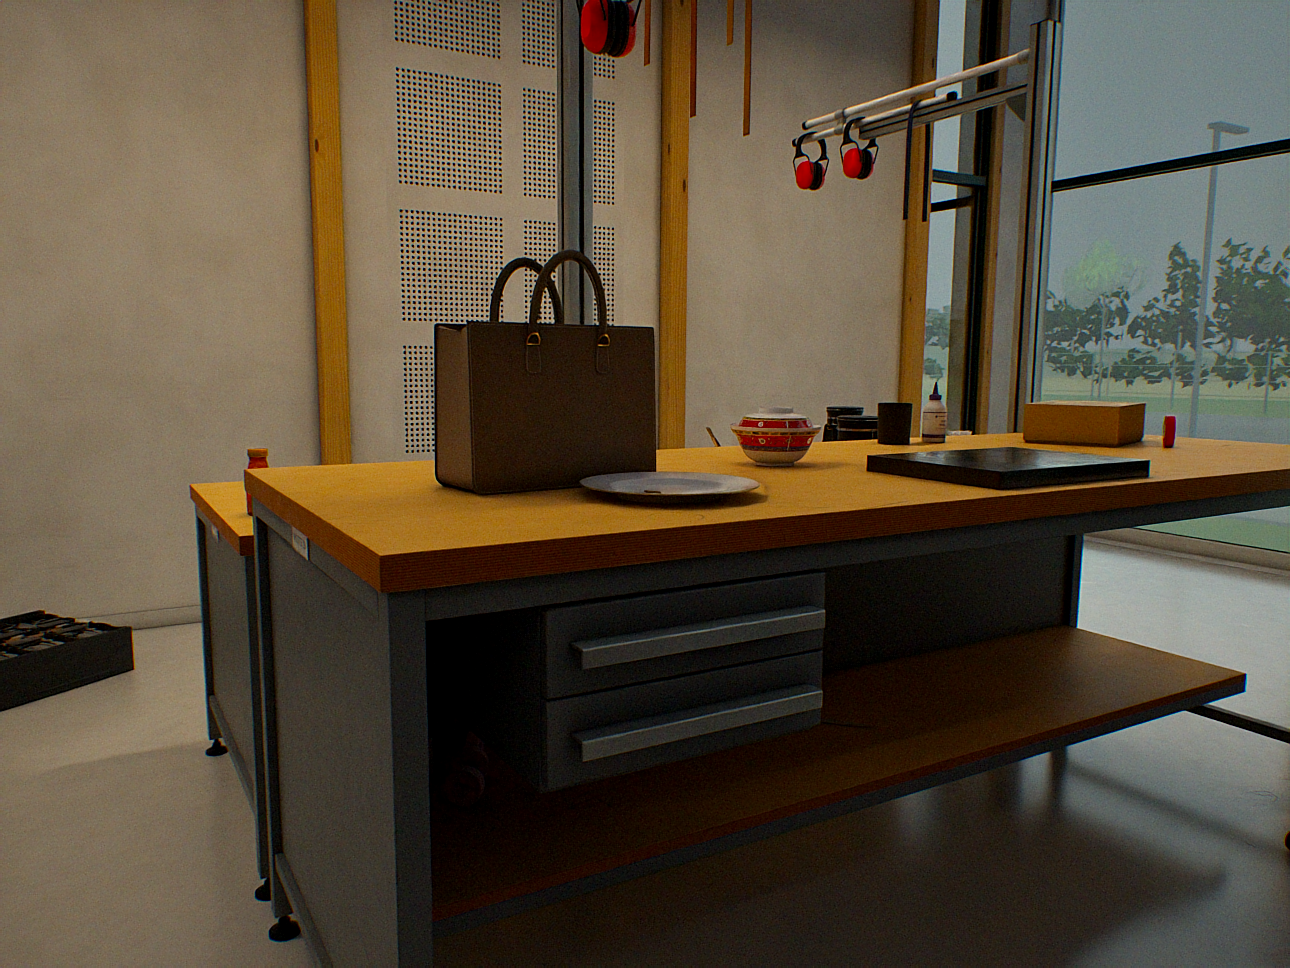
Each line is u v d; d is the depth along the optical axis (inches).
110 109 144.90
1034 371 112.53
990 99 114.23
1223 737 113.03
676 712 47.31
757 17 201.15
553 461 58.55
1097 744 110.68
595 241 188.34
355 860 50.79
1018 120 244.40
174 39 148.06
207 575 103.44
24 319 142.55
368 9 161.88
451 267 174.37
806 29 207.84
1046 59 107.23
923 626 105.04
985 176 243.00
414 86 167.23
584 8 74.03
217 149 152.86
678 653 47.28
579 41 79.62
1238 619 165.74
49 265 143.33
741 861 84.17
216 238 154.30
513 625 46.65
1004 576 110.94
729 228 203.86
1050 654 105.34
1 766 102.67
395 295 169.85
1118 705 89.69
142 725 114.42
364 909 49.71
